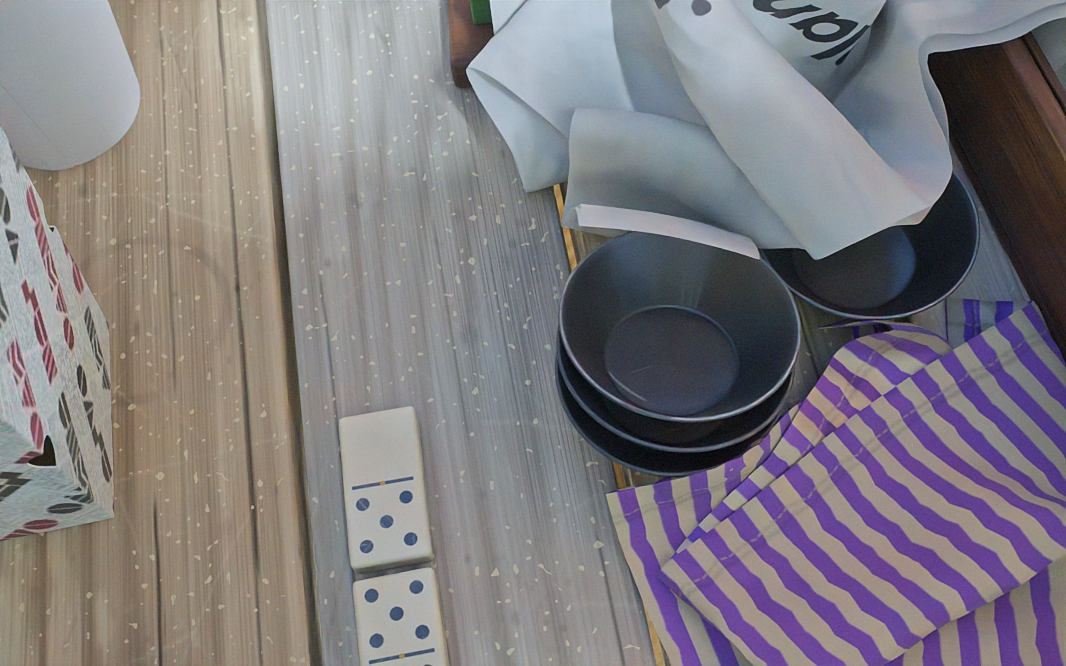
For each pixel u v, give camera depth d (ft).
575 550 1.252
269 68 1.654
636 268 1.297
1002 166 1.329
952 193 1.345
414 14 1.603
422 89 1.544
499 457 1.306
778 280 1.251
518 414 1.327
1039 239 1.286
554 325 1.375
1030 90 1.235
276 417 1.345
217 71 1.581
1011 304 1.339
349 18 1.608
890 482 1.225
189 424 1.349
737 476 1.216
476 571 1.249
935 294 1.291
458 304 1.396
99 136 1.502
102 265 1.454
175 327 1.407
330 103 1.544
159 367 1.384
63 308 1.235
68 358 1.223
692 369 1.271
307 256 1.440
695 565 1.206
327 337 1.388
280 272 1.455
